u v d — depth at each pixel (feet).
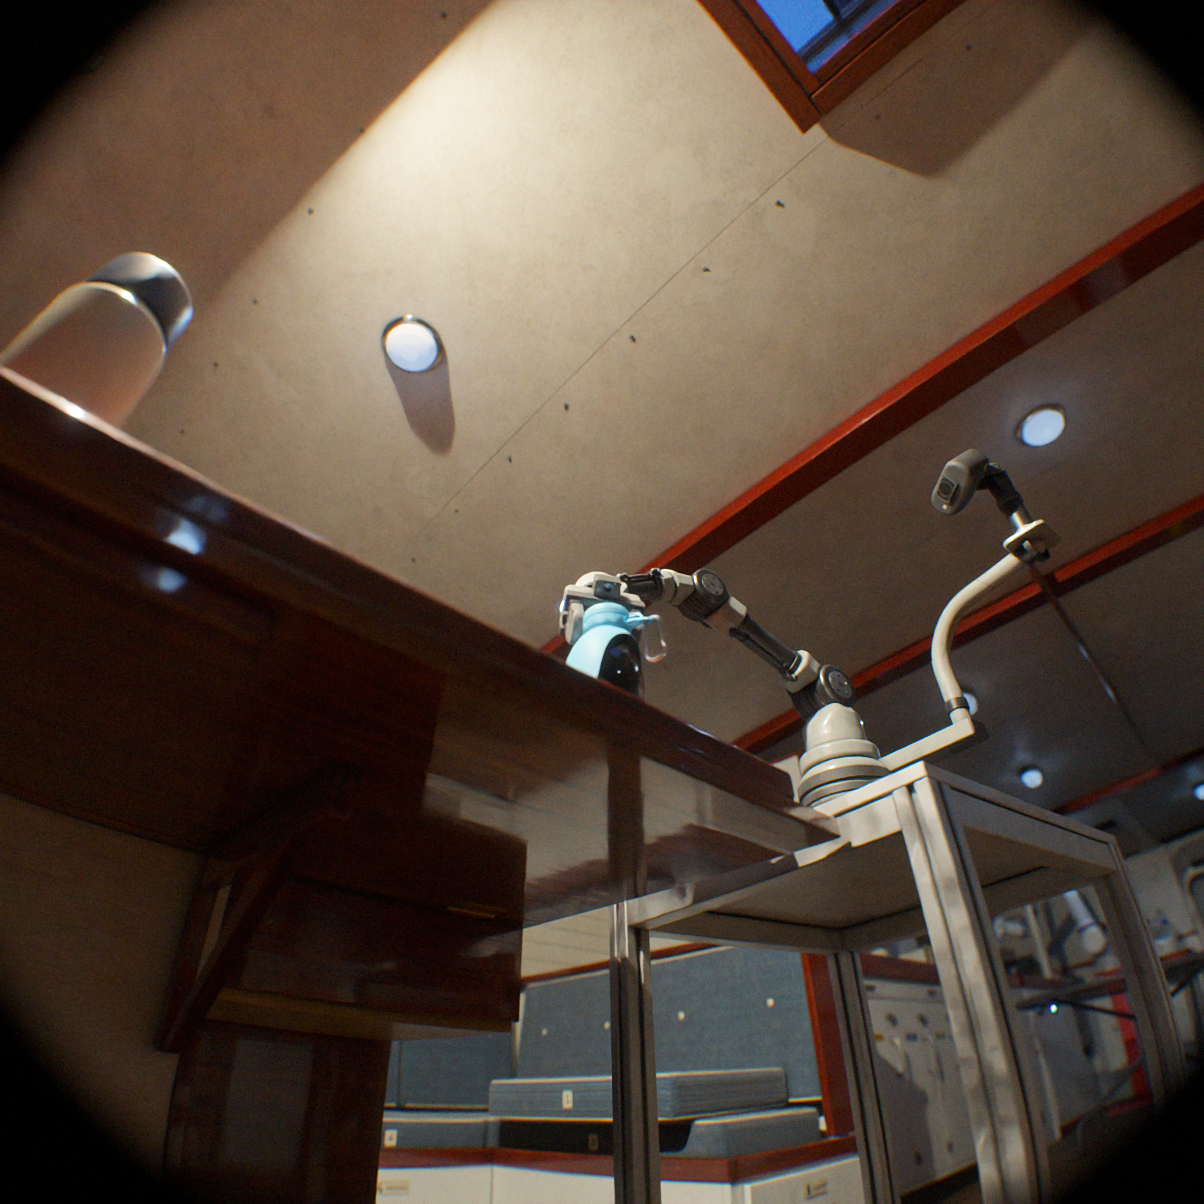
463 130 4.063
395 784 1.624
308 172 4.154
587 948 9.762
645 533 6.900
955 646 8.588
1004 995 1.569
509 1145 5.316
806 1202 4.100
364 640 1.142
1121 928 2.461
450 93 3.887
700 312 5.146
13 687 1.254
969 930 1.640
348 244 4.549
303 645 1.150
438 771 1.568
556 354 5.343
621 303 5.056
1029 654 9.199
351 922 2.332
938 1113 7.794
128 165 3.920
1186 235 4.356
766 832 1.966
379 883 2.314
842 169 4.336
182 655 1.168
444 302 4.945
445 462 6.030
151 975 1.791
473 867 2.165
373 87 3.813
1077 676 9.780
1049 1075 10.878
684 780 1.644
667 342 5.327
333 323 4.975
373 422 5.655
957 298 5.085
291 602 1.058
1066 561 7.651
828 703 3.286
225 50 3.515
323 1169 2.662
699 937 3.001
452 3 3.497
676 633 8.181
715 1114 4.482
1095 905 18.163
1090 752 12.047
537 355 5.337
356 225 4.456
